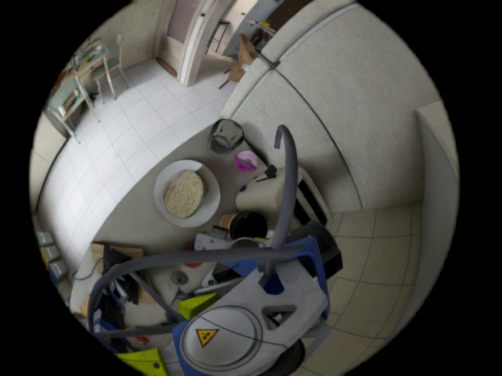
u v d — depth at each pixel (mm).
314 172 415
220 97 1534
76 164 600
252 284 64
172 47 920
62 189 438
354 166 294
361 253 274
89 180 706
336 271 81
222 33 1261
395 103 108
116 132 901
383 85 106
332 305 212
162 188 329
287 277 58
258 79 300
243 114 430
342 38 89
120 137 926
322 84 210
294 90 266
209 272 341
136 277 79
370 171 262
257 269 76
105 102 793
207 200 386
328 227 353
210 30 619
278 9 715
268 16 939
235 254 61
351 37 73
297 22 110
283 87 277
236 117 460
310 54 168
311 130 320
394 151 174
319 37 120
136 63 950
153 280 270
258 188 336
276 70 250
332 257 80
